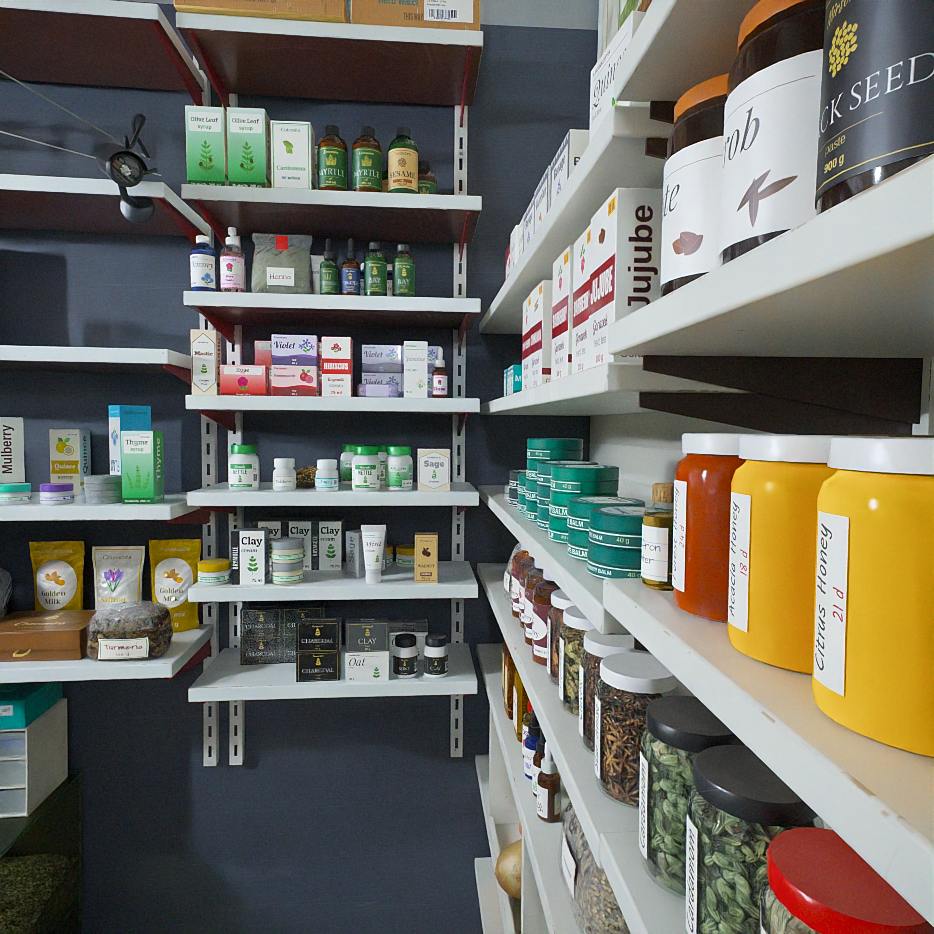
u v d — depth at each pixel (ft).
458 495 4.612
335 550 5.075
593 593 1.965
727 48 1.507
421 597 4.630
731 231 1.252
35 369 4.963
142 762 5.458
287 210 4.572
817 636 0.957
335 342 4.528
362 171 4.495
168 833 5.503
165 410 5.326
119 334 5.271
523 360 3.685
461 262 5.358
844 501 0.899
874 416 1.855
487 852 5.714
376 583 4.658
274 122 4.462
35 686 4.959
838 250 0.810
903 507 0.836
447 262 5.430
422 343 4.605
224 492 4.498
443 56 4.596
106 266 5.238
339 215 4.664
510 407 3.604
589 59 5.432
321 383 4.939
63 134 5.167
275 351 4.521
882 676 0.858
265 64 4.730
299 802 5.571
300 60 4.671
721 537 1.379
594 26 5.421
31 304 5.212
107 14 4.228
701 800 1.456
